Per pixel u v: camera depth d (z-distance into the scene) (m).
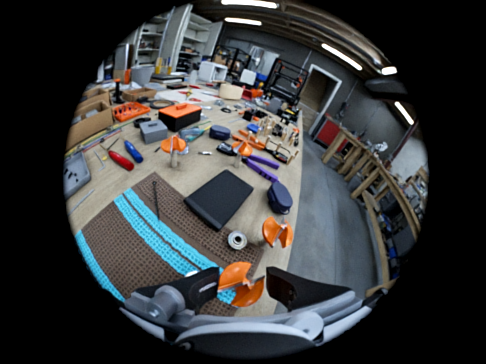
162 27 1.447
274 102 0.856
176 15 1.219
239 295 0.092
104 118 0.215
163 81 0.703
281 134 0.559
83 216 0.098
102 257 0.085
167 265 0.125
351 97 2.884
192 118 0.372
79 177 0.123
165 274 0.116
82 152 0.144
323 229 1.278
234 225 0.204
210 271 0.101
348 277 0.883
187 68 3.236
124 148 0.223
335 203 1.735
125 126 0.273
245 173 0.306
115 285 0.072
